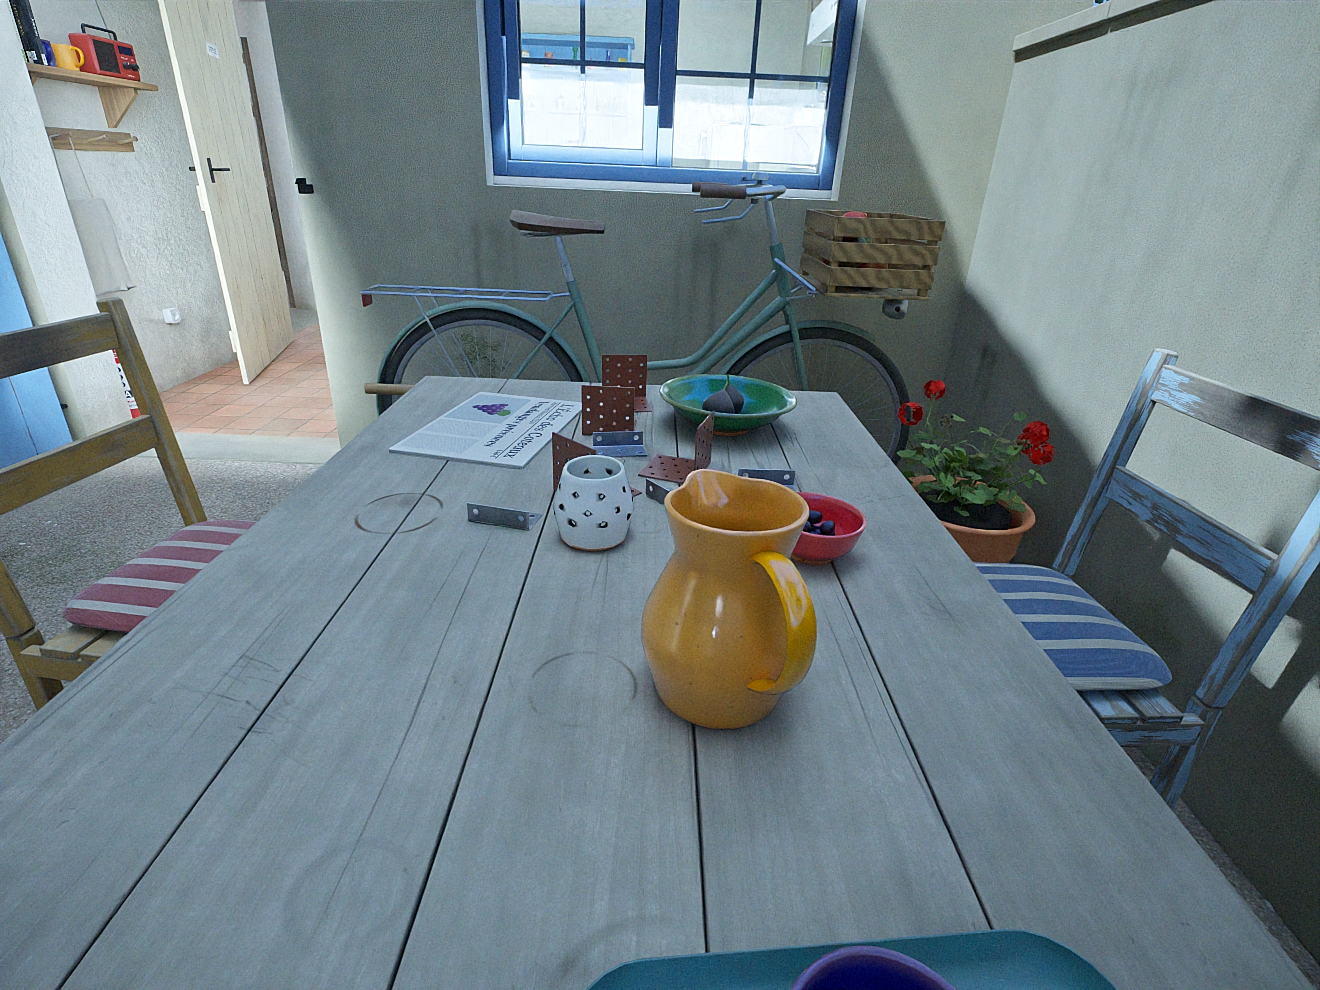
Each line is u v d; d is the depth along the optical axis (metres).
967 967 0.351
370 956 0.350
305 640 0.576
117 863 0.390
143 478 2.542
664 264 2.414
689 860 0.406
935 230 1.839
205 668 0.540
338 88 2.188
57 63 2.670
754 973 0.340
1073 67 1.843
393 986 0.339
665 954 0.357
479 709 0.513
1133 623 1.538
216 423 3.074
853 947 0.262
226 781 0.444
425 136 2.246
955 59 2.148
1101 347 1.684
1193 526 1.029
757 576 0.453
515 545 0.735
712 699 0.473
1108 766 0.486
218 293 3.855
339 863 0.395
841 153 2.301
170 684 0.522
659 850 0.411
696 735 0.498
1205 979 0.356
